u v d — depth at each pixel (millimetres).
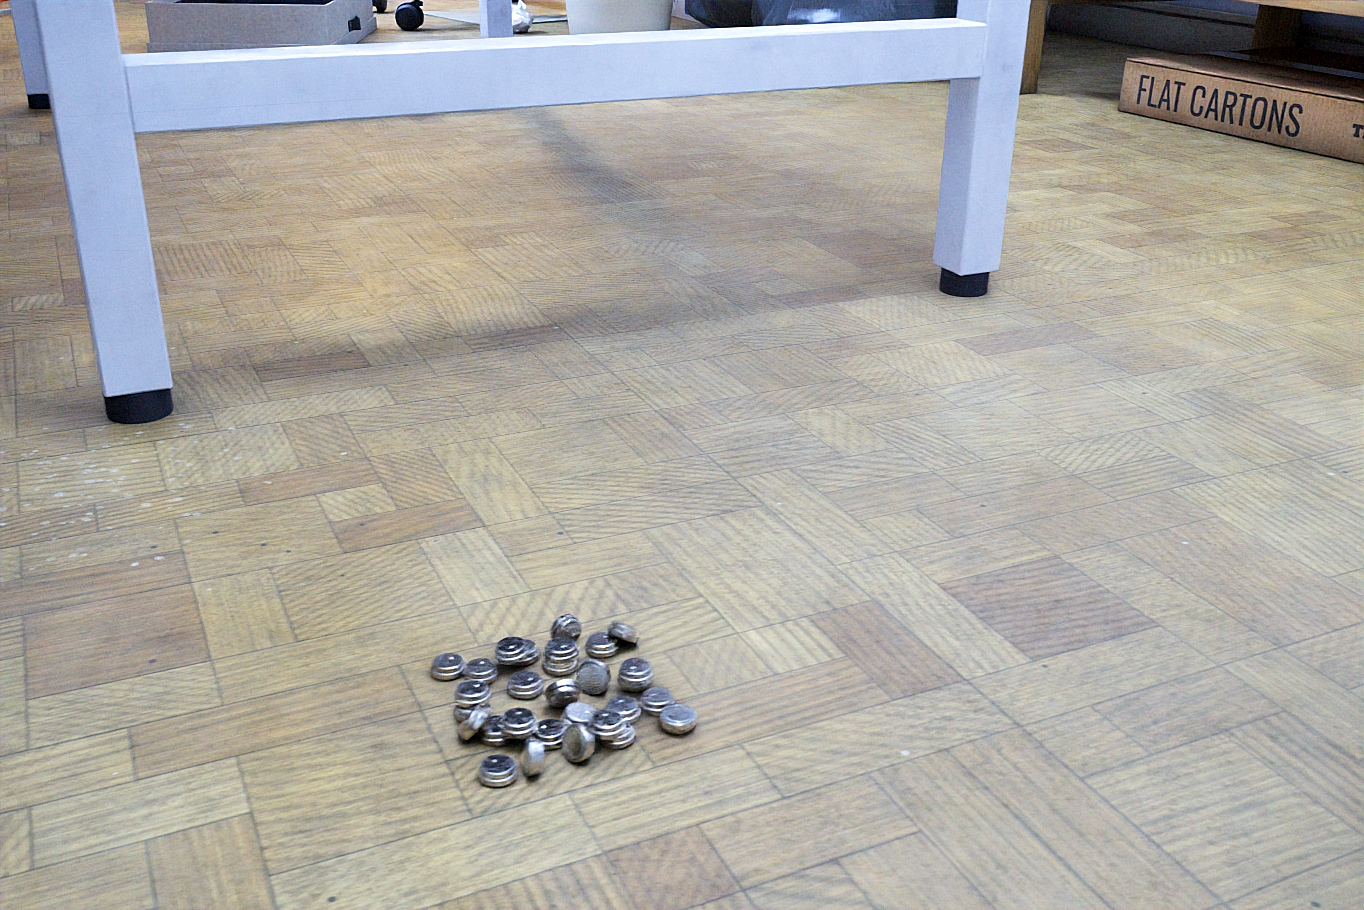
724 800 516
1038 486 778
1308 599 664
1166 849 495
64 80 749
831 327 1033
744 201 1402
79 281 1109
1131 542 716
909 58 993
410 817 504
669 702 566
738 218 1336
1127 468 803
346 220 1304
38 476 768
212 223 1285
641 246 1236
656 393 902
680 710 558
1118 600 660
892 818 508
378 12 2935
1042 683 593
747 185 1469
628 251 1220
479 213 1337
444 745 545
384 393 894
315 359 950
